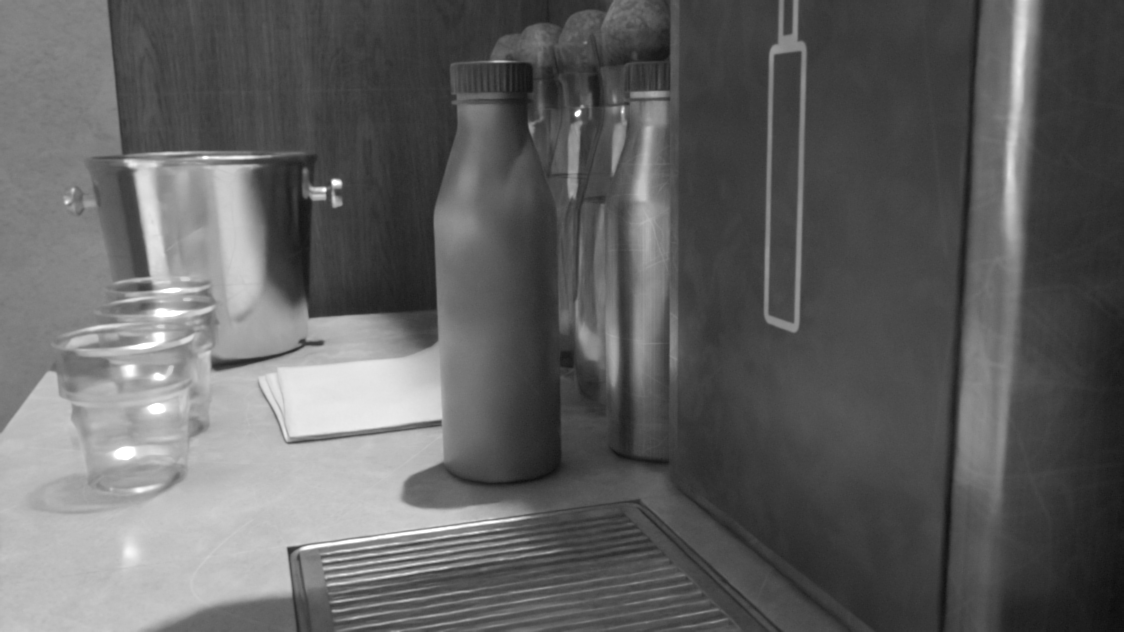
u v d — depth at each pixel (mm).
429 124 1115
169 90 1032
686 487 531
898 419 348
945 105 313
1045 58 286
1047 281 300
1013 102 290
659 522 507
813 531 407
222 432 667
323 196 905
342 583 448
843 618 395
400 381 763
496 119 537
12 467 605
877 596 367
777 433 429
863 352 364
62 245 1024
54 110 1000
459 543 488
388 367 801
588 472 579
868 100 350
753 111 428
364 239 1116
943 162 316
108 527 512
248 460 610
